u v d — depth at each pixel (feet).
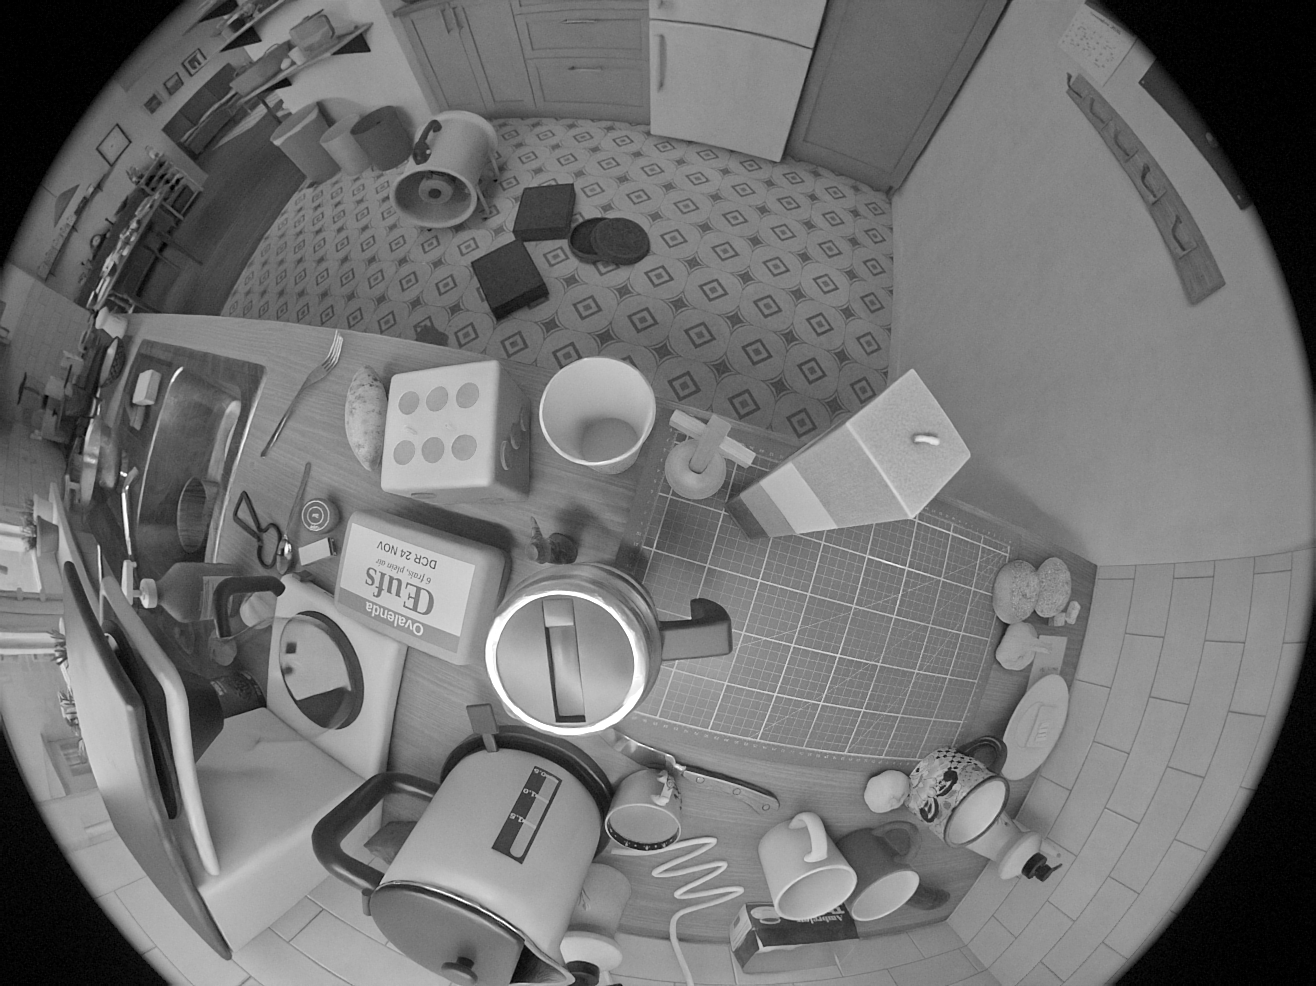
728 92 3.662
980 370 2.569
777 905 0.799
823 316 4.464
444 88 4.170
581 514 1.269
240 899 0.305
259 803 0.622
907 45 2.030
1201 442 0.574
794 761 1.145
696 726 1.171
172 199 5.040
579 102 4.512
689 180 4.769
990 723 1.133
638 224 4.475
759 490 0.845
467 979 0.366
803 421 4.309
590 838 0.917
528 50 3.461
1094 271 1.217
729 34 2.711
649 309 4.503
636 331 4.471
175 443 1.572
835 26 2.211
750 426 1.291
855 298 4.494
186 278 5.176
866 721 1.153
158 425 1.396
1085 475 1.394
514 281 4.337
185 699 0.377
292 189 5.225
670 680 1.192
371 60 3.066
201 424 1.767
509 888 0.570
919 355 3.676
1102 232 1.049
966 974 0.507
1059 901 0.454
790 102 3.523
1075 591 1.179
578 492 1.277
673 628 0.654
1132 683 0.759
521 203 4.507
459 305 4.582
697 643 0.649
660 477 1.265
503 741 1.141
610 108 4.560
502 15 2.743
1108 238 1.011
